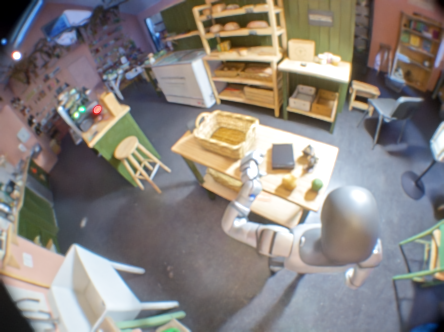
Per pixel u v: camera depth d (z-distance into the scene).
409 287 0.749
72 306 0.585
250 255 1.378
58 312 0.449
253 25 1.708
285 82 1.831
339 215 0.233
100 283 0.655
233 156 0.981
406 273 0.842
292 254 0.376
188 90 2.683
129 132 1.814
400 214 1.190
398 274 0.874
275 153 0.936
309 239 0.374
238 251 1.419
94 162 2.749
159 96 3.625
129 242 1.634
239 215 0.597
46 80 3.293
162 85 2.953
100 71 4.973
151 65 2.824
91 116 1.743
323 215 0.271
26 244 0.683
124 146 1.616
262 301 1.109
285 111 2.170
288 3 1.396
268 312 1.038
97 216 1.938
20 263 0.489
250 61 2.366
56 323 0.380
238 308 1.102
